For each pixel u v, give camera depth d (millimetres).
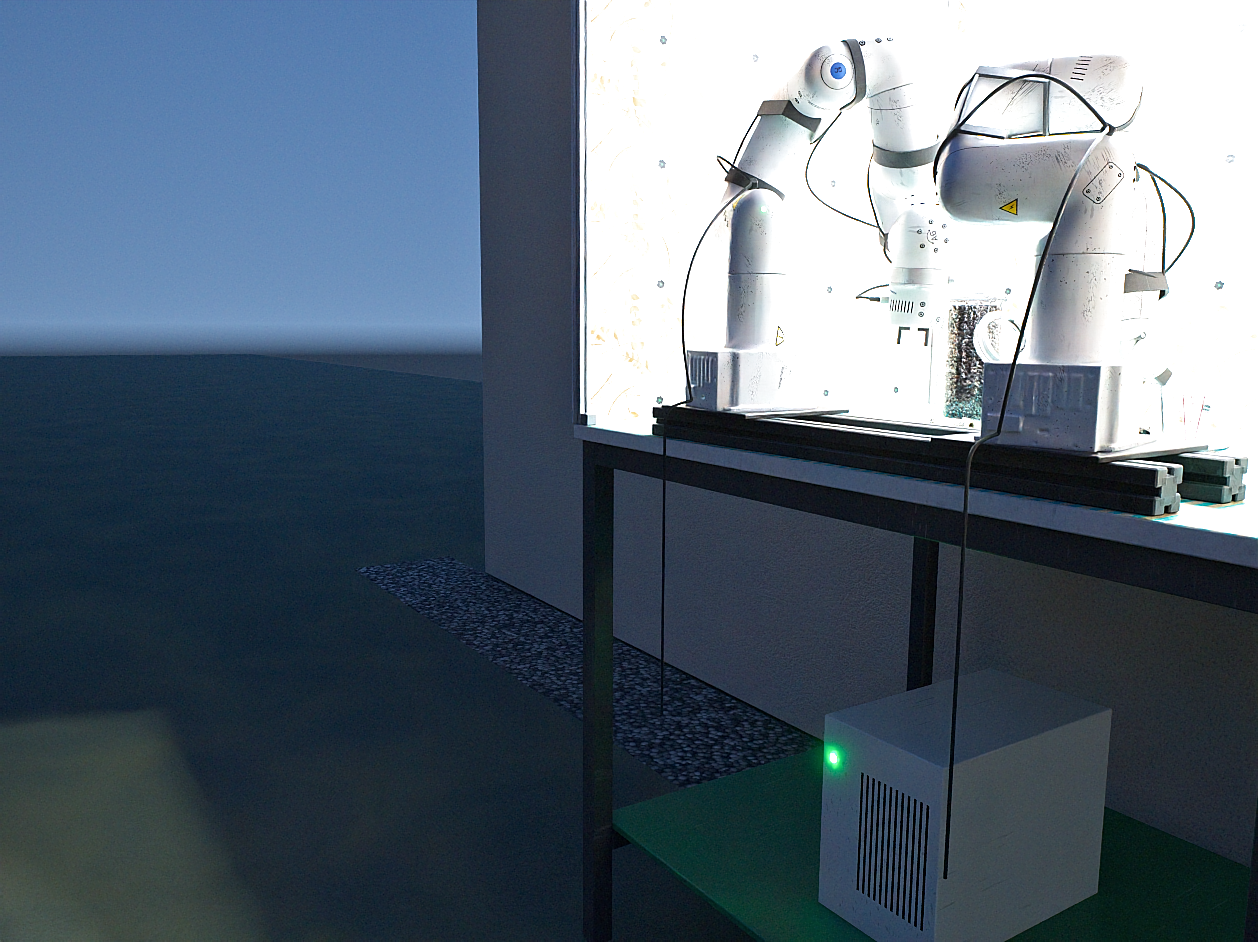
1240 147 1511
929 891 1257
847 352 1886
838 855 1390
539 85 3565
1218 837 1724
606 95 1536
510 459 3989
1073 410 881
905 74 1267
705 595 2941
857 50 1256
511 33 3717
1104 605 1872
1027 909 1364
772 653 2701
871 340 1917
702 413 1293
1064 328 916
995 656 2088
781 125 1380
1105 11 1670
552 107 3497
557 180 3505
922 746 1288
